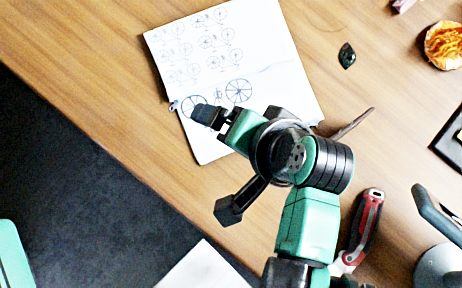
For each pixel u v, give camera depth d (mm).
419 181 1248
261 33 1250
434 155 1255
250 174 1235
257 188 765
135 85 1243
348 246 1221
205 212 1223
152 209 2167
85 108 1234
